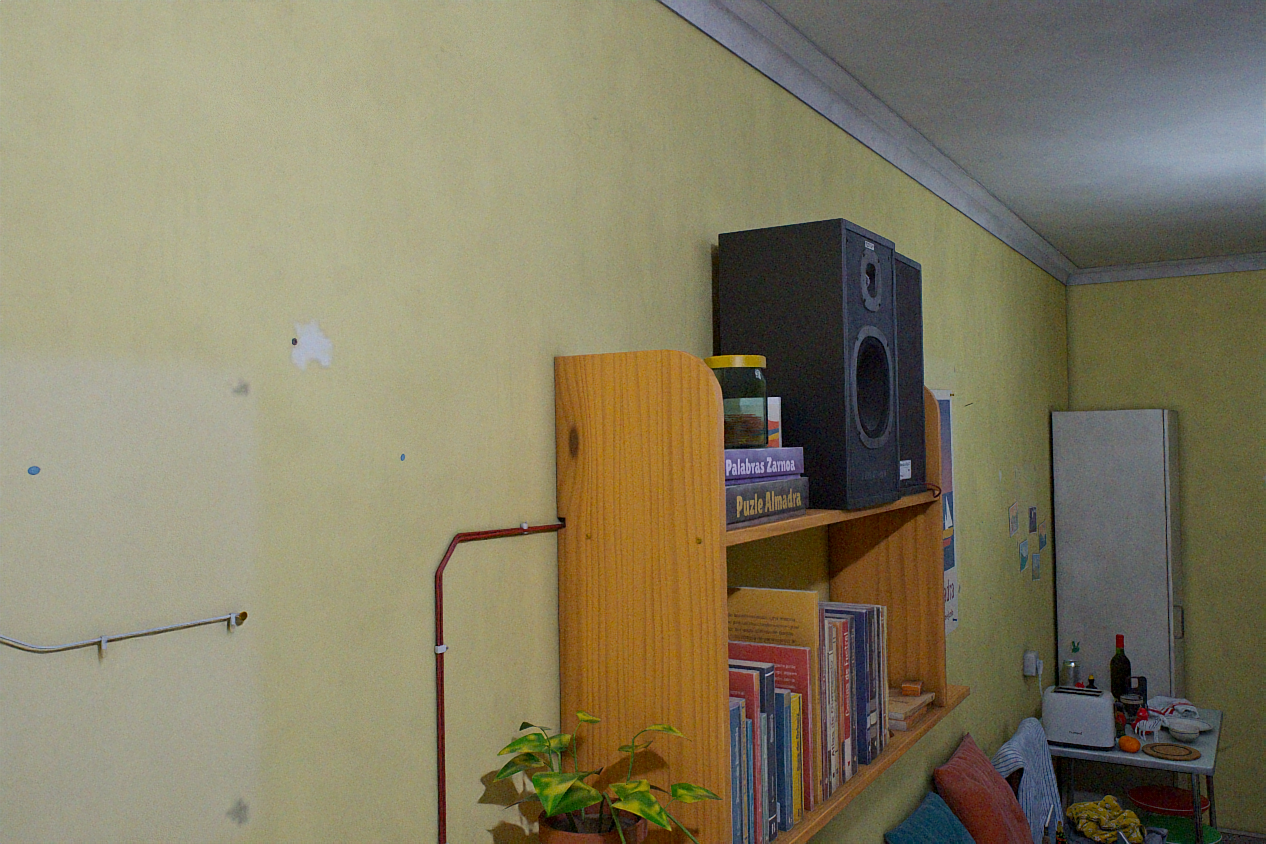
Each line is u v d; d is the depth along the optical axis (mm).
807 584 2129
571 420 1374
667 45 1680
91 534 839
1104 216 3725
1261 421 4593
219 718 936
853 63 2140
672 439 1297
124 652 860
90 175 846
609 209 1518
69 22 834
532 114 1363
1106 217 3744
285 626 1001
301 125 1033
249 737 963
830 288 1641
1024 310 4128
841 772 1650
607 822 1249
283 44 1017
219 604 939
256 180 985
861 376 1785
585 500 1362
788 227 1678
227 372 953
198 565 922
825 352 1644
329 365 1057
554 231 1399
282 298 1008
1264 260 4578
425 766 1161
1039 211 3620
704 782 1272
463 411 1231
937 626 2113
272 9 1006
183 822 903
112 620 852
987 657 3449
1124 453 4367
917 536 2135
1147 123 2599
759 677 1401
